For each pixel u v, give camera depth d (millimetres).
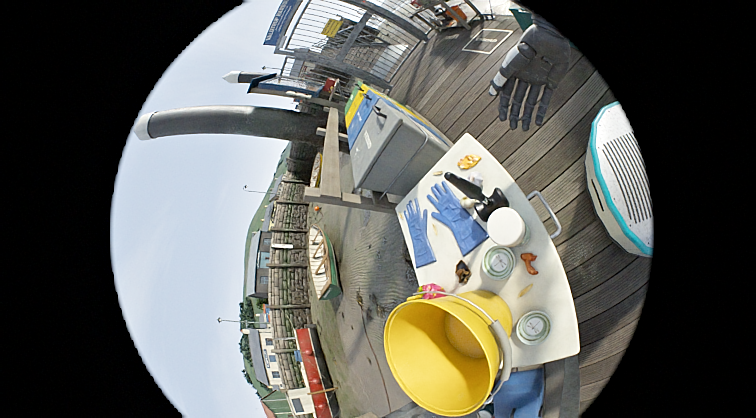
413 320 355
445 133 1076
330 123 1062
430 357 325
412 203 644
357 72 1554
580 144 248
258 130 1158
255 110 994
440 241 511
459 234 441
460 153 443
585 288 261
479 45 525
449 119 1024
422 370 288
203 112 586
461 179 223
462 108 896
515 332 247
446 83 986
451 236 474
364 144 671
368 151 621
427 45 1098
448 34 744
